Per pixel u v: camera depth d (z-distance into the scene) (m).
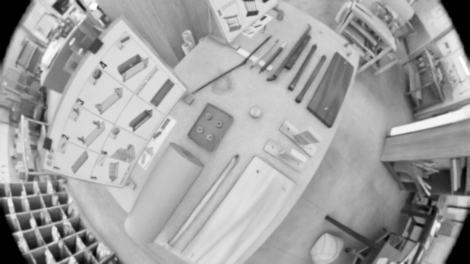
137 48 0.252
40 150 1.002
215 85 0.481
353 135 1.334
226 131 0.459
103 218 1.164
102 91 0.233
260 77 0.487
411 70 1.352
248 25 0.483
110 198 1.212
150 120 0.390
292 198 0.430
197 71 0.490
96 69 0.196
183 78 0.486
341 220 1.196
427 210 0.722
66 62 0.697
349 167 1.283
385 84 1.460
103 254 0.882
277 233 1.193
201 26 0.847
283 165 0.445
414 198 1.014
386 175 1.258
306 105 0.474
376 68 1.363
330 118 0.446
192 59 0.498
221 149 0.452
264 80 0.485
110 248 1.084
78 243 0.703
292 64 0.475
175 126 0.461
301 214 1.220
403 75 1.534
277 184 0.420
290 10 0.553
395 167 1.158
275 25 0.530
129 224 0.304
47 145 0.137
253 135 0.458
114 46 0.204
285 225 1.205
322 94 0.458
